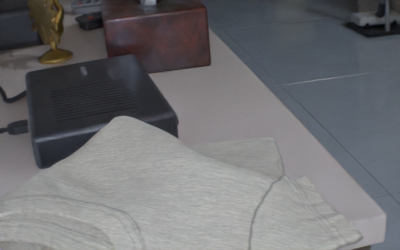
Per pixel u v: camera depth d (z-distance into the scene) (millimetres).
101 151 503
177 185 448
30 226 424
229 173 450
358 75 2207
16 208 438
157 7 762
